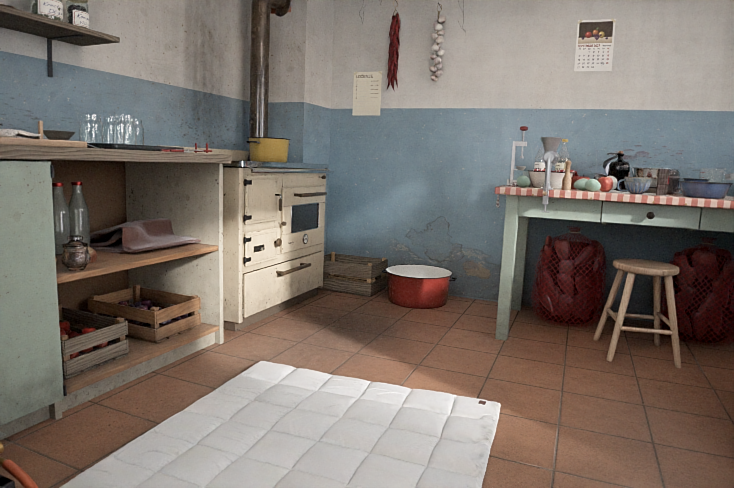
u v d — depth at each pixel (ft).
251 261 8.419
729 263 8.313
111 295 7.679
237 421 5.423
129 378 6.347
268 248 8.851
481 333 8.888
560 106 10.114
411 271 11.455
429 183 11.341
